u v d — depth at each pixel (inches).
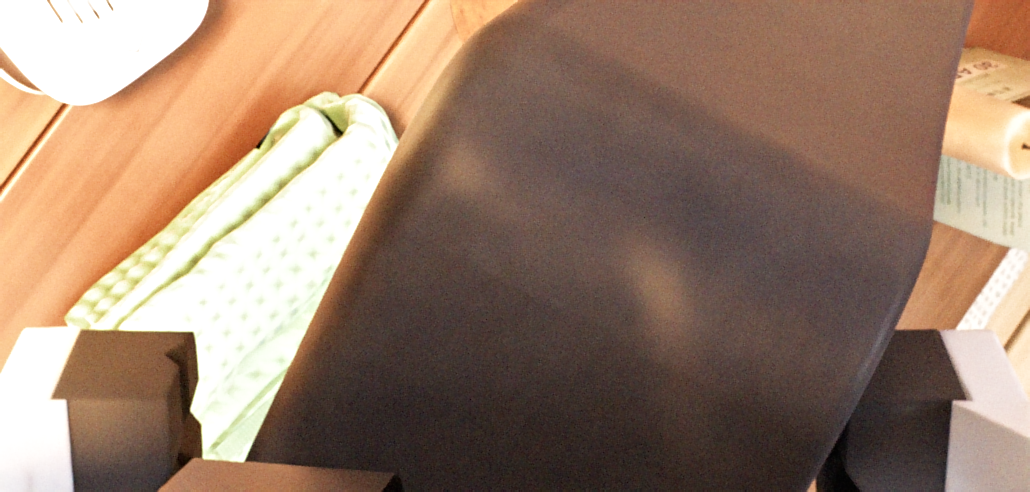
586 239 6.65
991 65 29.44
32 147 22.79
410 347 6.79
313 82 24.40
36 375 7.33
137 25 21.65
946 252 31.16
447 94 6.78
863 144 7.57
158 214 23.78
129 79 21.75
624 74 6.98
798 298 6.63
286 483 5.85
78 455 7.26
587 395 6.72
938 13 9.94
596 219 6.66
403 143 6.79
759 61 8.00
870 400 7.19
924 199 7.25
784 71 8.03
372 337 6.81
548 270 6.66
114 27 21.54
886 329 6.63
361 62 24.68
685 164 6.76
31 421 7.04
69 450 7.23
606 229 6.65
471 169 6.68
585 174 6.69
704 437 6.68
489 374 6.76
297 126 23.47
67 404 7.19
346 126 24.10
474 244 6.68
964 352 7.52
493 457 6.83
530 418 6.77
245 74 23.88
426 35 25.06
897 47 9.16
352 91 24.73
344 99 23.96
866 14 9.41
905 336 7.65
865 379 6.61
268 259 23.14
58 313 23.45
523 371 6.74
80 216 23.26
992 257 31.75
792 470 6.65
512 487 6.84
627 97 6.88
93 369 7.39
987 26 30.27
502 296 6.70
